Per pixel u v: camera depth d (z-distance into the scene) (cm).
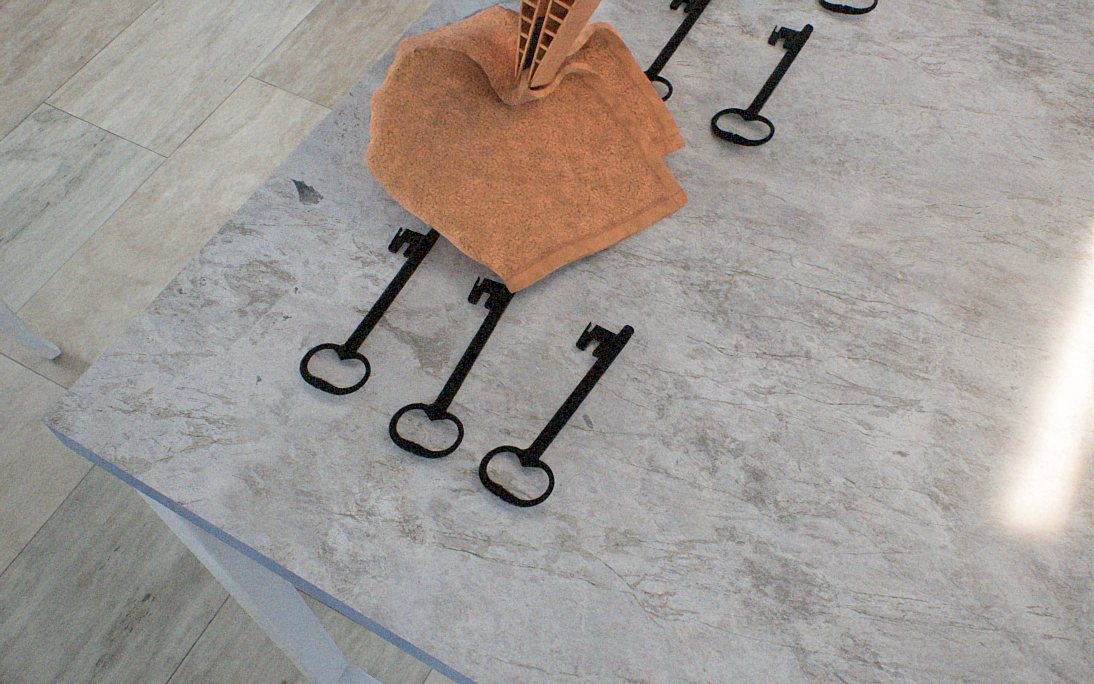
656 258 62.4
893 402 56.9
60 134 182.3
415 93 63.8
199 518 54.0
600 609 50.6
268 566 54.5
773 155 66.9
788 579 51.4
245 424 56.3
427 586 51.3
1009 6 74.8
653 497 53.8
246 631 133.9
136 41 195.5
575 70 65.6
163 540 140.8
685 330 59.5
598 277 61.6
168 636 133.6
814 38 73.0
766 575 51.5
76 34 196.6
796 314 60.1
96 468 146.7
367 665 131.5
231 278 61.7
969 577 51.4
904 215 64.2
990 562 51.8
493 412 56.6
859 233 63.4
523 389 57.4
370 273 61.8
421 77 64.1
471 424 56.2
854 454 55.2
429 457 54.5
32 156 179.5
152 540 140.8
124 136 182.0
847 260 62.3
